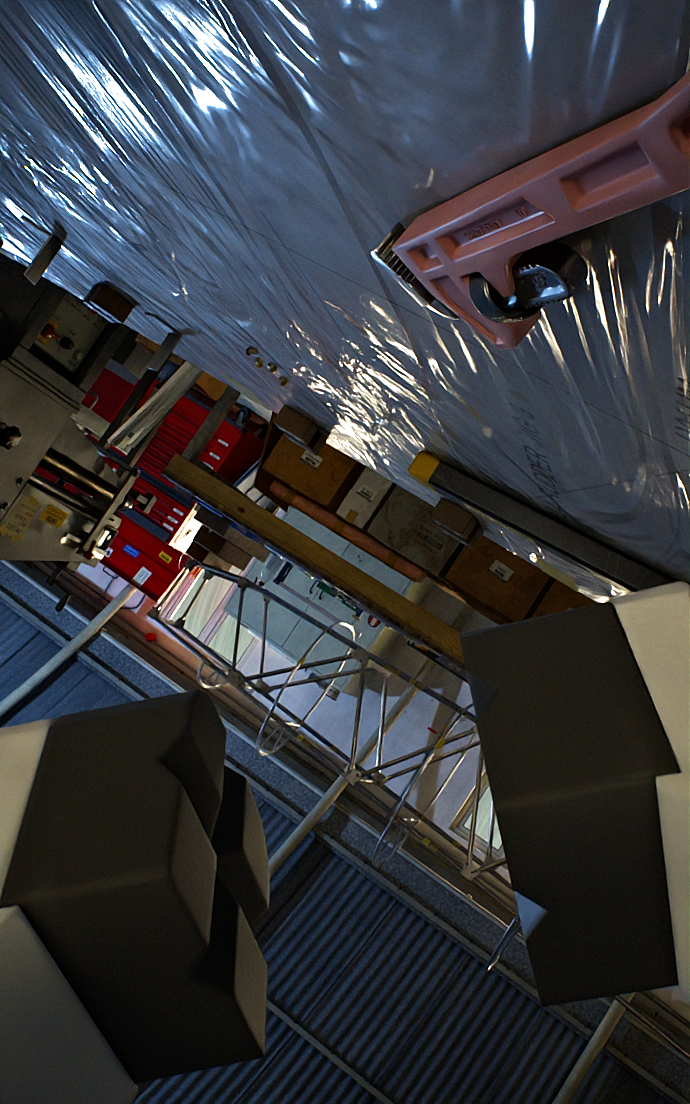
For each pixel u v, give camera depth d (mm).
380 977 7247
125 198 745
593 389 524
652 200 288
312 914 7507
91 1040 61
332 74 377
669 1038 4342
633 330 427
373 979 7243
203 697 69
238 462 8551
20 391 2763
